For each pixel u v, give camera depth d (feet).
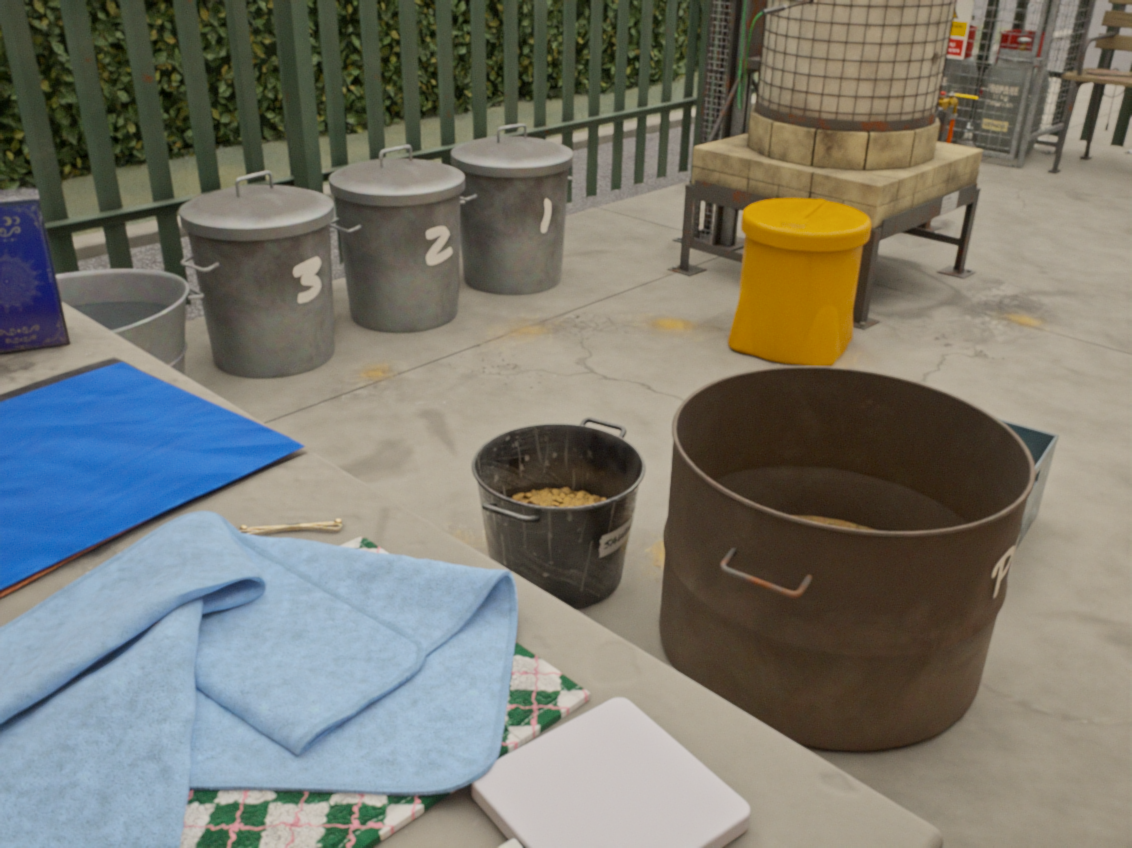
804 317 9.613
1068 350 10.300
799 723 5.418
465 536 7.214
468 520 7.394
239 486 2.247
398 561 1.905
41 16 14.584
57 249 9.445
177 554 1.849
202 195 9.396
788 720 5.434
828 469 6.788
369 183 9.782
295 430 8.545
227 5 9.816
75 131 14.829
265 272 8.913
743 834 1.450
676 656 5.920
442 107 12.047
